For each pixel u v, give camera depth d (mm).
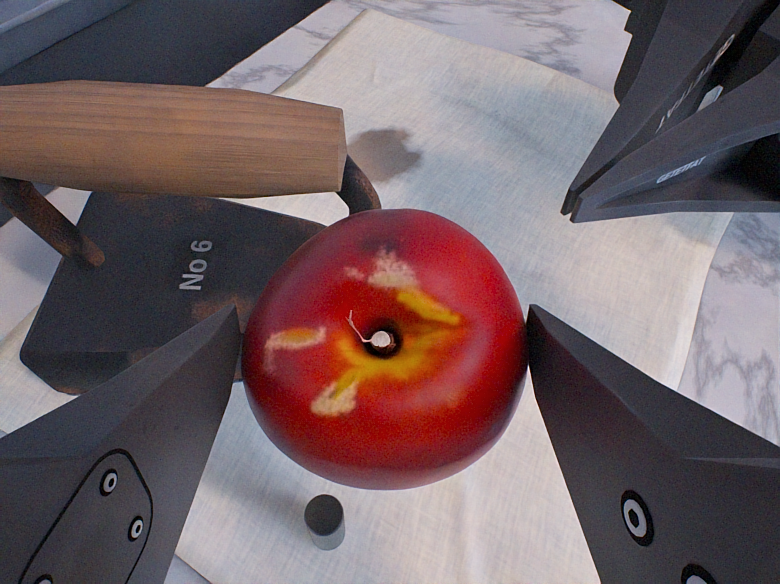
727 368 247
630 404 85
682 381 242
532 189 304
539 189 305
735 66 162
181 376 97
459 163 314
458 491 211
